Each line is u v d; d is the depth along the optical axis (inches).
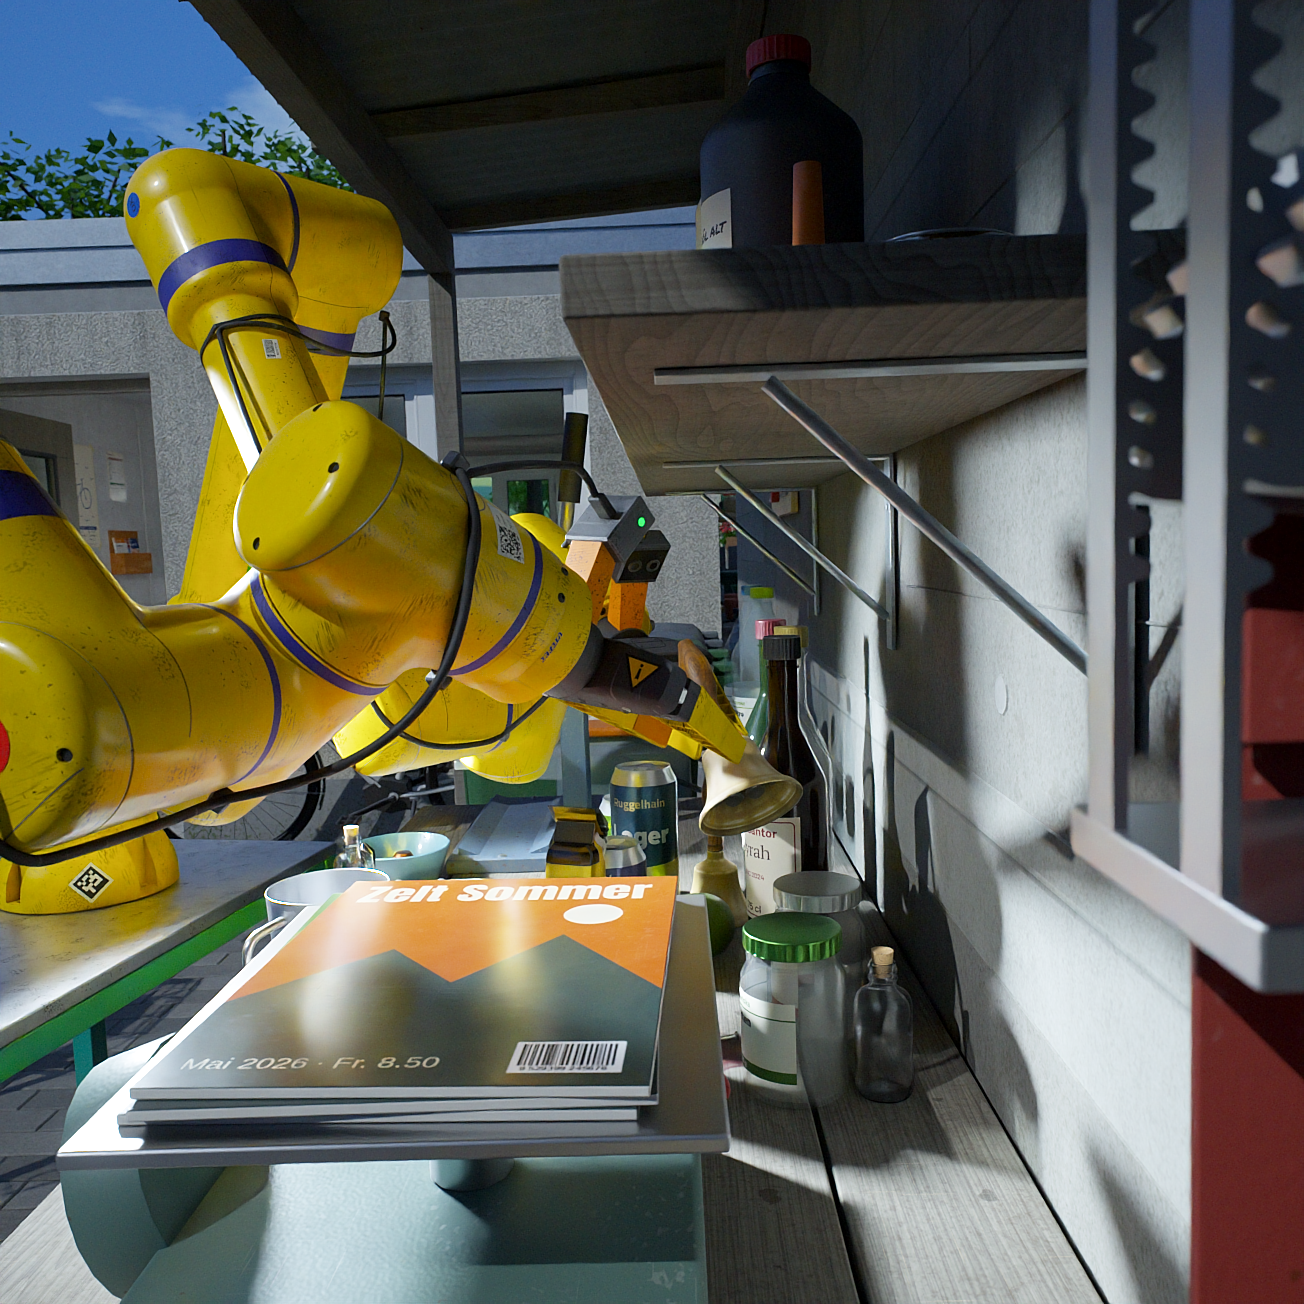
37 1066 111.66
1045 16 23.47
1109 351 7.86
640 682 27.40
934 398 24.77
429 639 24.06
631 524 28.53
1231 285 6.21
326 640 23.30
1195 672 6.72
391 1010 20.43
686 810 64.23
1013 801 27.36
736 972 39.56
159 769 19.59
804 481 55.67
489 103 99.88
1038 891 25.69
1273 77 14.90
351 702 24.57
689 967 23.58
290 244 46.11
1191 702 6.79
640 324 15.48
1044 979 25.49
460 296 183.35
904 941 41.39
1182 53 17.44
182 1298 19.47
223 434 51.08
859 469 19.66
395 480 22.05
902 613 39.80
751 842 38.96
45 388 191.39
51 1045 40.04
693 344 17.14
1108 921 21.55
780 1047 29.55
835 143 28.87
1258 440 6.46
